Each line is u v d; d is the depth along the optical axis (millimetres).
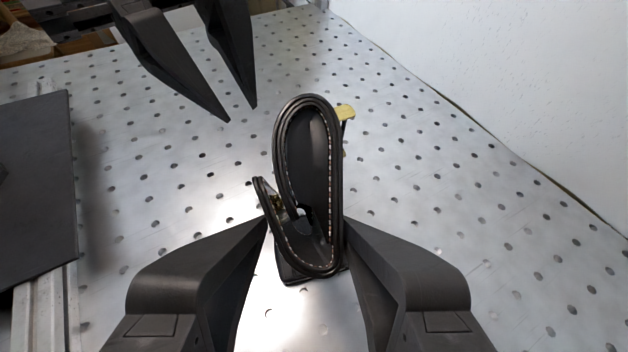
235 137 480
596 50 336
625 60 317
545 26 375
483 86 491
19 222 324
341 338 304
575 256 371
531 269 358
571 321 322
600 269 361
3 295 317
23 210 333
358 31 724
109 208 389
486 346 60
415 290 68
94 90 550
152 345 58
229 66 198
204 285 69
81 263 342
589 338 312
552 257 369
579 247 379
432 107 549
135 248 356
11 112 433
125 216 382
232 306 99
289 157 135
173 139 472
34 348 261
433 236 381
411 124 517
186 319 65
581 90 364
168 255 80
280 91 562
